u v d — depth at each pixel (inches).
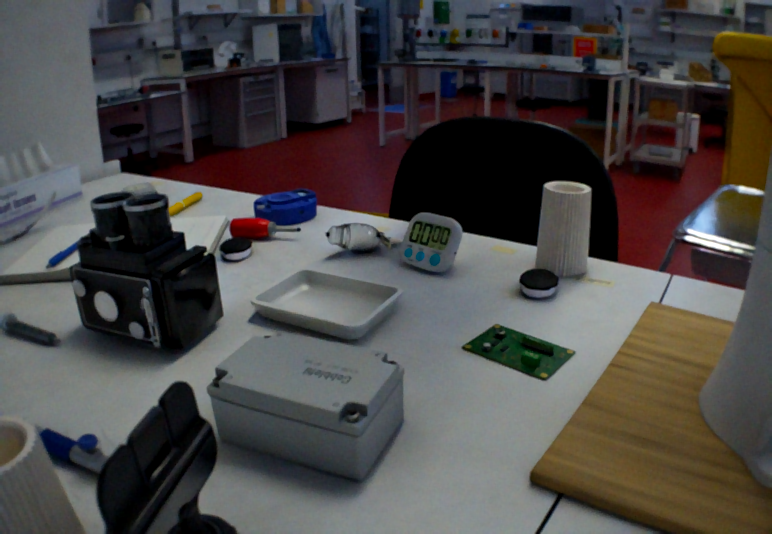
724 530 11.66
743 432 13.97
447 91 423.19
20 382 19.00
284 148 248.55
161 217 20.57
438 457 15.74
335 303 24.76
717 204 56.10
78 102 46.52
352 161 218.72
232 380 15.53
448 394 18.57
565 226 26.15
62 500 10.69
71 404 17.91
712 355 19.04
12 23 39.28
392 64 224.02
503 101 400.92
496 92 404.48
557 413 17.33
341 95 297.68
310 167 211.42
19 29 39.97
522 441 16.20
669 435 15.25
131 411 17.71
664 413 16.23
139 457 9.48
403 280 27.06
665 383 17.69
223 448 16.16
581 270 26.99
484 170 39.92
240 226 32.34
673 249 48.36
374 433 15.19
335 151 237.93
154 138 239.36
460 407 17.89
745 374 14.21
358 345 21.65
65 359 20.64
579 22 363.54
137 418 17.37
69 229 34.23
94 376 19.59
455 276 27.34
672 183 185.79
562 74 189.32
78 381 19.24
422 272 27.87
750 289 14.44
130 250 20.45
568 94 369.41
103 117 216.45
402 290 24.01
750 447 13.64
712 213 53.13
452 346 21.40
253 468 15.38
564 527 12.99
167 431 10.47
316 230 33.98
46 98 43.81
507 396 18.33
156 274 20.00
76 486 14.26
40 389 18.65
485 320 23.21
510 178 39.08
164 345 21.22
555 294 25.22
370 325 22.25
